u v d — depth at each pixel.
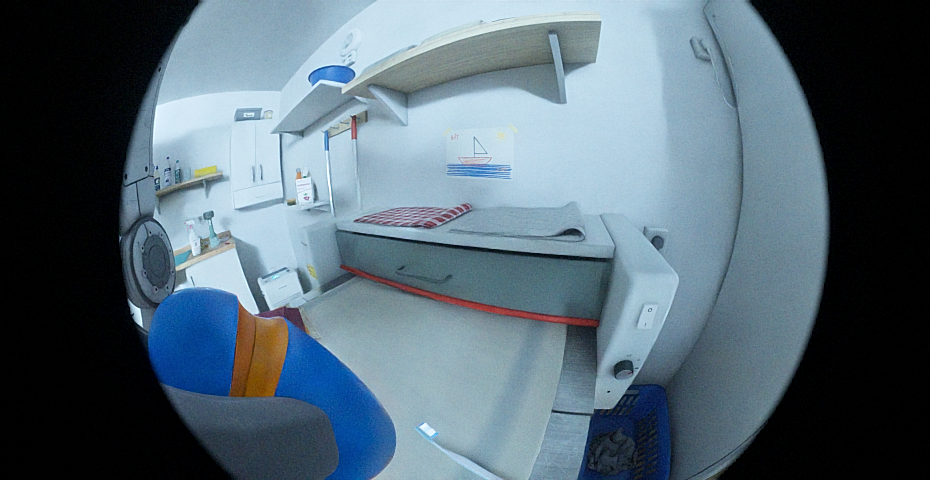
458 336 0.405
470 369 0.320
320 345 0.050
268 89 1.188
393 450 0.051
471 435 0.195
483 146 0.707
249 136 1.046
